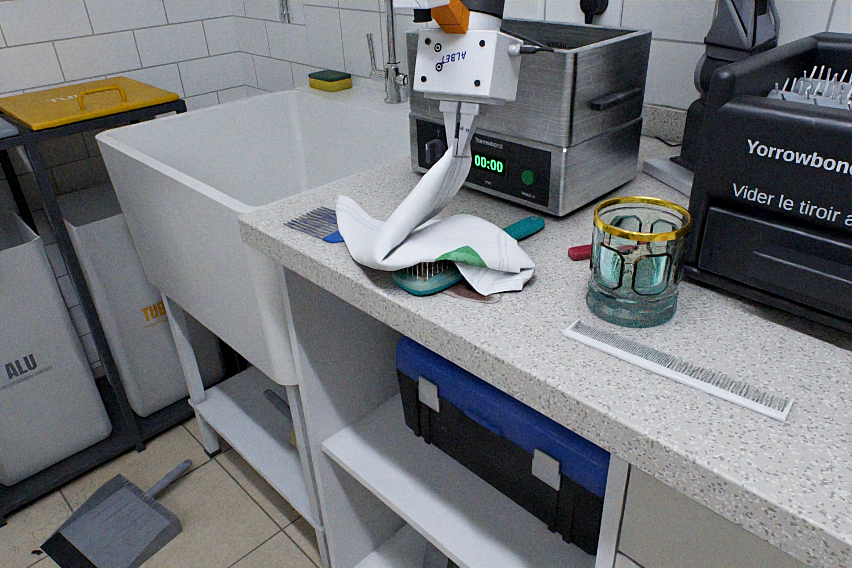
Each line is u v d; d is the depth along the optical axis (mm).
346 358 1050
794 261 528
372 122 1361
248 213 845
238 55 1927
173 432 1794
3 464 1535
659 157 966
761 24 747
